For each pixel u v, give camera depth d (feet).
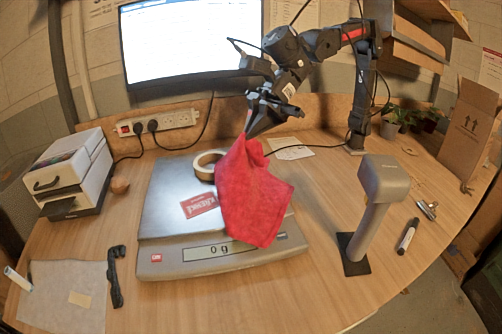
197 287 0.891
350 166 1.883
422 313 2.190
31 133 1.593
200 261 0.941
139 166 1.882
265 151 2.135
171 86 2.090
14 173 1.155
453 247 2.847
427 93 3.304
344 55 2.405
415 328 1.973
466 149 1.447
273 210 1.203
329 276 0.935
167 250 0.981
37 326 0.331
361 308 0.733
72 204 1.011
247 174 1.143
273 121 1.220
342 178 1.714
